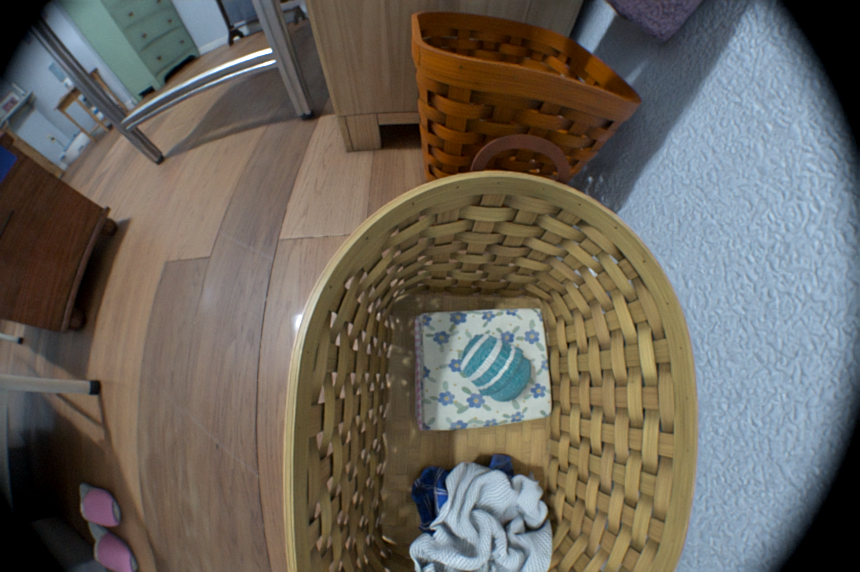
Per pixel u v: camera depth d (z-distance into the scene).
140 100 0.979
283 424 0.301
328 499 0.143
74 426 0.218
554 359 0.323
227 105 0.646
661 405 0.145
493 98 0.150
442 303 0.368
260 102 0.622
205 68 0.960
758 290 0.078
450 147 0.212
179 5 0.714
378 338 0.293
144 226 0.439
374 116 0.405
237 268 0.390
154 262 0.397
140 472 0.227
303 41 0.908
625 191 0.229
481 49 0.250
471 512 0.194
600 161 0.264
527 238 0.259
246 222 0.427
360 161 0.480
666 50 0.104
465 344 0.299
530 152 0.207
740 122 0.066
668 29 0.078
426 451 0.291
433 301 0.369
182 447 0.266
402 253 0.245
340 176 0.464
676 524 0.080
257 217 0.431
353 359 0.222
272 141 0.523
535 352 0.294
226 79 0.370
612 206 0.257
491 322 0.305
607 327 0.237
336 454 0.166
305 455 0.126
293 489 0.103
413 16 0.180
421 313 0.362
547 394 0.271
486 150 0.173
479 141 0.201
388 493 0.268
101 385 0.278
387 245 0.216
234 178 0.477
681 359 0.136
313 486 0.126
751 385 0.075
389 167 0.472
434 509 0.241
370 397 0.260
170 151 0.564
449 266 0.312
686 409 0.118
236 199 0.451
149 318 0.348
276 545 0.222
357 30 0.240
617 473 0.168
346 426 0.193
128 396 0.282
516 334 0.303
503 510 0.195
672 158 0.149
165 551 0.167
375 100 0.370
